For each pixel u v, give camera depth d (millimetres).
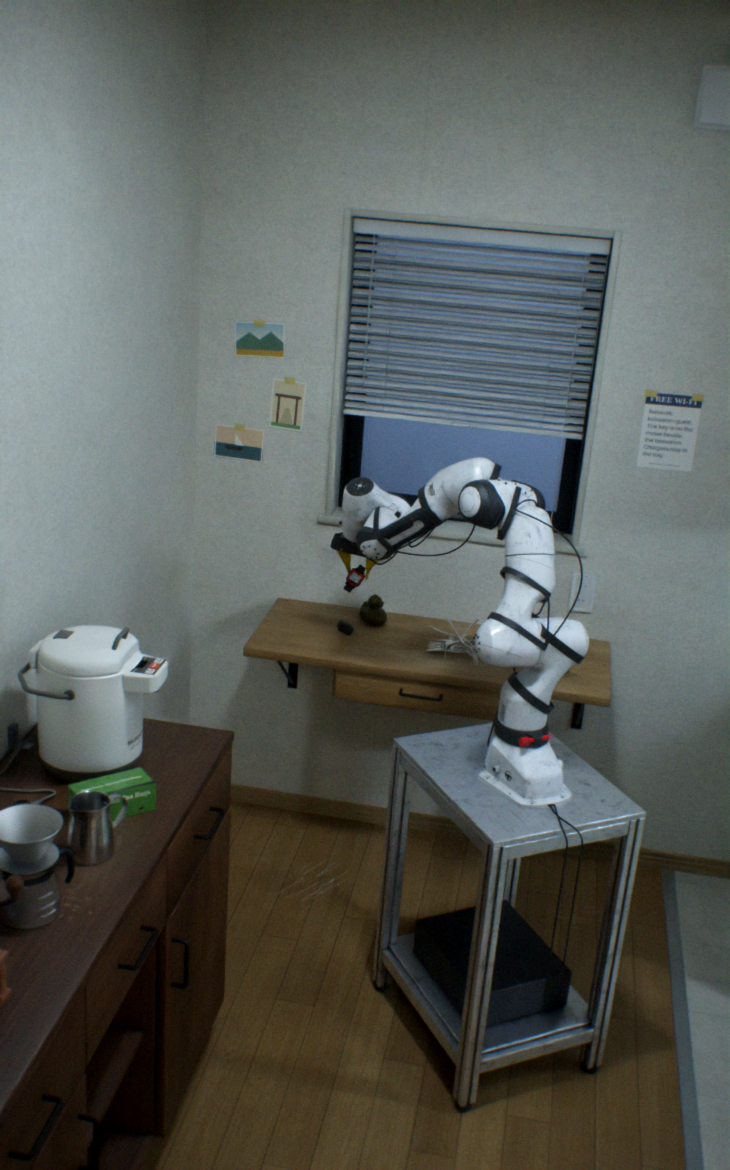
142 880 2175
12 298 2335
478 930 2669
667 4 3021
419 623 3635
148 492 3266
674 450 3388
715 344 3274
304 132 3279
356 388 3521
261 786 3999
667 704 3647
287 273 3415
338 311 3416
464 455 3645
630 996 3250
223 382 3556
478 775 2822
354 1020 3091
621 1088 2934
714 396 3320
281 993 3167
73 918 2059
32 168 2347
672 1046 3082
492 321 3395
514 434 3597
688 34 3035
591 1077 2961
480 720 3776
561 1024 2910
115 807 2336
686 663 3593
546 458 3604
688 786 3725
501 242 3289
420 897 3601
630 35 3059
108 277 2795
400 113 3219
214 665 3878
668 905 3644
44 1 2306
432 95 3190
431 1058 2984
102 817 2188
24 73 2264
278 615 3618
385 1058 2974
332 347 3463
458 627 3627
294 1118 2776
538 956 2983
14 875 1829
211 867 2673
